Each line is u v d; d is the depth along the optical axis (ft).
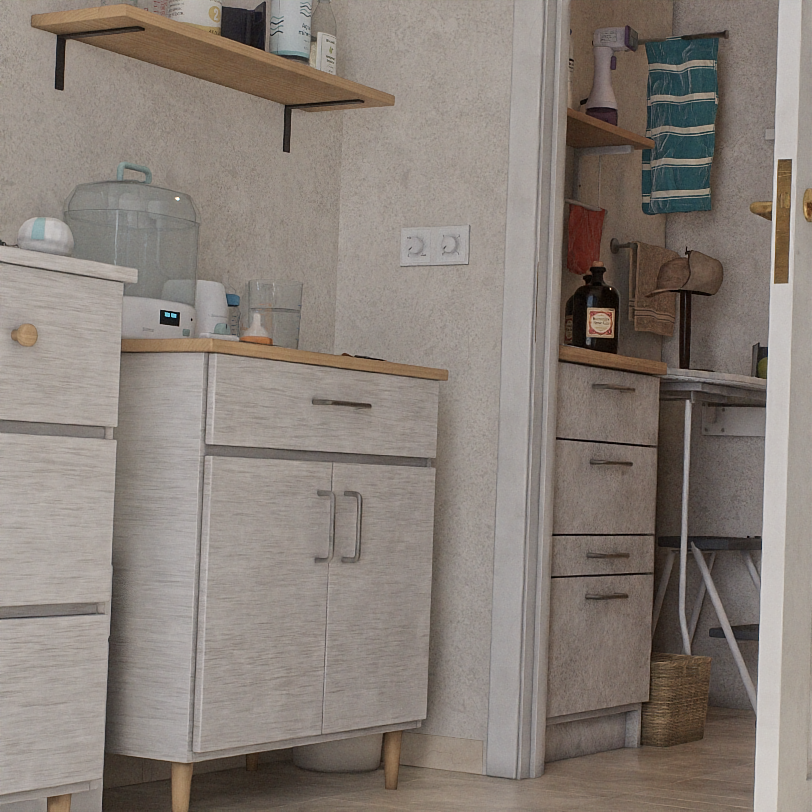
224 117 13.449
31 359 9.422
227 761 13.549
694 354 19.083
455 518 13.974
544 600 13.775
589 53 17.939
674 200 18.094
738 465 18.791
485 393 13.901
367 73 14.555
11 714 9.336
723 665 18.764
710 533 18.902
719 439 18.904
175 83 13.007
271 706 11.518
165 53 12.451
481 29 14.072
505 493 13.725
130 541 11.245
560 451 14.244
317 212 14.381
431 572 12.985
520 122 13.816
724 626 17.375
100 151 12.397
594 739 15.111
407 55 14.383
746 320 18.825
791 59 9.619
